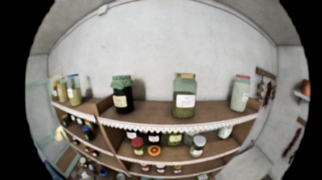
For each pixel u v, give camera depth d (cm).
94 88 50.1
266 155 38.1
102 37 40.3
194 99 30.3
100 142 40.8
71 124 44.3
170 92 51.4
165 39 43.1
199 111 38.0
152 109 40.3
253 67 46.2
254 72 47.3
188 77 28.4
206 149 42.7
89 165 46.4
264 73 44.8
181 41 43.4
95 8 29.1
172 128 28.7
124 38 42.0
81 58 42.9
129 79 32.5
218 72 48.2
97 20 35.3
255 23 32.4
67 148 60.5
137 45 43.7
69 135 44.3
